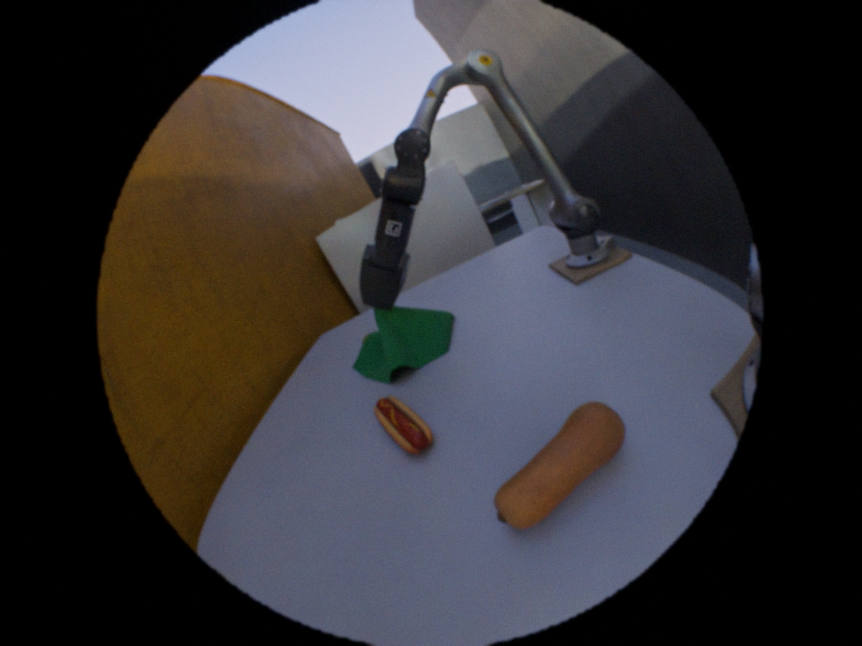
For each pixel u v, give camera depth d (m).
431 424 0.386
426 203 1.466
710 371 0.201
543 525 0.191
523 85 2.772
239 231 0.989
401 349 0.542
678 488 0.138
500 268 0.809
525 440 0.286
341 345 0.909
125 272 0.423
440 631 0.122
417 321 0.606
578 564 0.140
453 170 1.391
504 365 0.423
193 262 0.711
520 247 0.893
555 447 0.207
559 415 0.291
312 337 1.223
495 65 0.385
